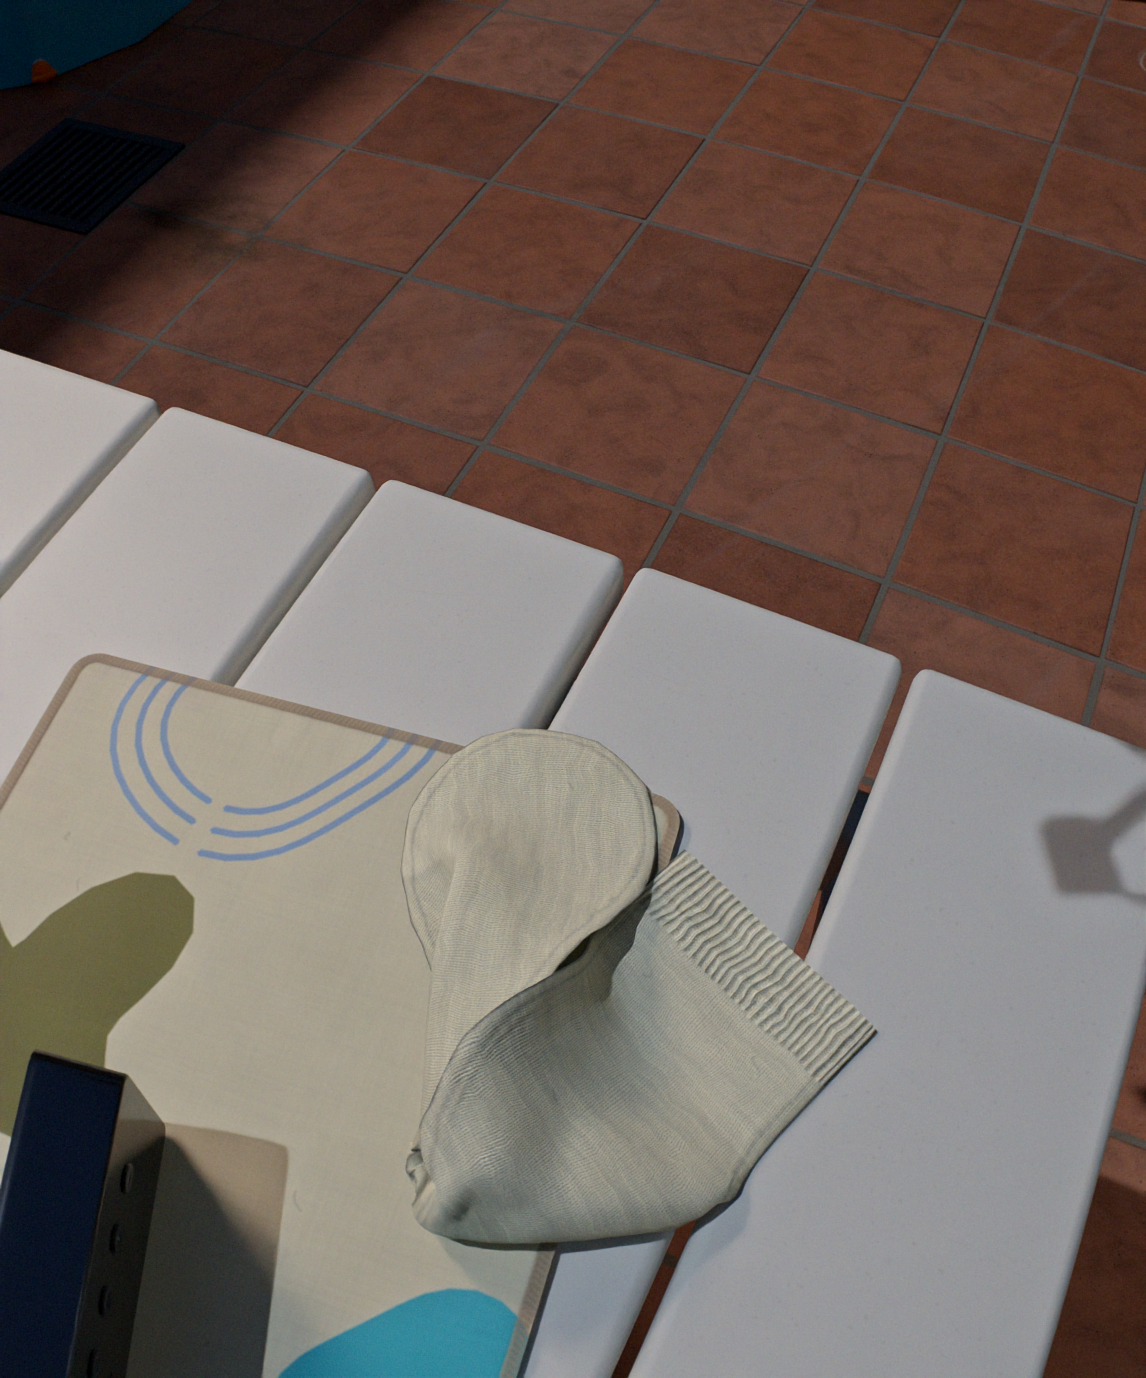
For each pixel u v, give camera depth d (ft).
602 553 1.397
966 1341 0.940
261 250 5.499
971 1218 0.994
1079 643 4.232
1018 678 4.158
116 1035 1.080
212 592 1.371
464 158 5.882
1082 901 1.153
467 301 5.265
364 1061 1.069
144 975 1.112
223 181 5.828
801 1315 0.956
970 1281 0.966
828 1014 1.090
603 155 5.878
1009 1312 0.951
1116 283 5.346
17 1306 0.780
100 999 1.099
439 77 6.328
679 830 1.203
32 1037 1.078
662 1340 0.948
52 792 1.220
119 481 1.469
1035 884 1.164
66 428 1.523
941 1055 1.074
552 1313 0.960
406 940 1.132
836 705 1.280
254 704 1.276
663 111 6.111
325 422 4.861
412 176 5.800
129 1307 0.923
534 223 5.570
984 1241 0.983
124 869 1.172
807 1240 0.989
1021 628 4.275
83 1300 0.794
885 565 4.432
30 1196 0.820
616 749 1.254
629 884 1.135
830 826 1.205
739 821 1.208
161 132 6.103
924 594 4.363
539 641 1.328
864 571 4.421
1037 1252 0.977
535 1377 0.932
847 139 5.970
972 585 4.376
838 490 4.634
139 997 1.101
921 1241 0.985
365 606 1.357
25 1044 1.074
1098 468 4.698
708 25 6.628
